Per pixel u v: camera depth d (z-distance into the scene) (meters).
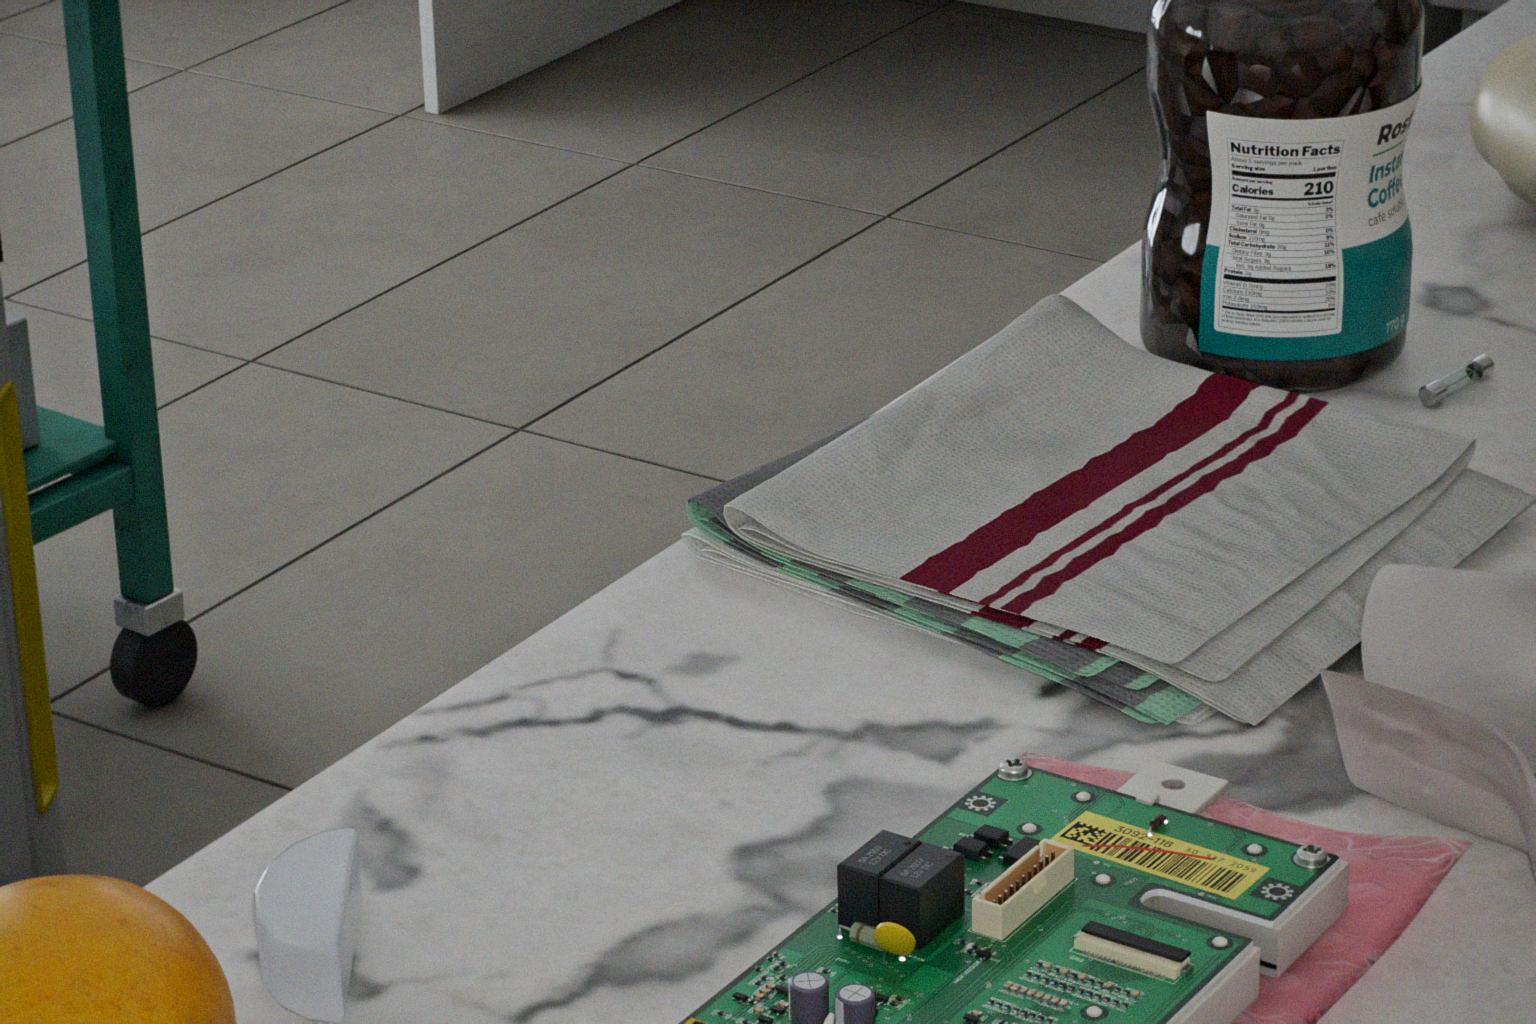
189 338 3.653
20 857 1.748
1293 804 0.935
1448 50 1.444
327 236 3.887
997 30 4.438
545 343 3.625
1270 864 0.866
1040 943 0.837
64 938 0.770
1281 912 0.847
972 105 4.206
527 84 4.298
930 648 1.013
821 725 0.976
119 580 3.186
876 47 4.391
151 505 2.915
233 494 3.334
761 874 0.910
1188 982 0.822
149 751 2.920
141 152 4.122
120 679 2.956
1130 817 0.886
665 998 0.862
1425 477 1.072
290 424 3.467
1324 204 1.132
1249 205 1.133
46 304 3.737
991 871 0.865
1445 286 1.233
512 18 4.288
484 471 3.367
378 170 4.058
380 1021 0.856
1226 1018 0.830
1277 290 1.137
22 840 1.751
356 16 4.531
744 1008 0.816
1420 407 1.147
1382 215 1.144
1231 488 1.068
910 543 1.040
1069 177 3.999
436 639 3.079
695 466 3.368
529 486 3.337
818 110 4.201
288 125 4.191
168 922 0.791
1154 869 0.864
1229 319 1.145
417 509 3.299
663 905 0.898
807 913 0.894
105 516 3.299
